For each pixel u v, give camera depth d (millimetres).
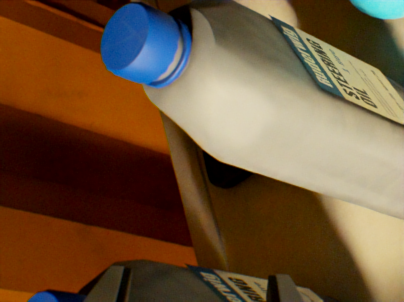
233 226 752
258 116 517
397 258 657
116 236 860
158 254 888
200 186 784
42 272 775
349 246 683
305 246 705
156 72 503
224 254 750
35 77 930
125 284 244
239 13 555
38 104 930
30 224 793
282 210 727
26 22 931
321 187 582
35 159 893
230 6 557
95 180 937
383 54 711
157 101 526
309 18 764
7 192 814
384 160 592
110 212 898
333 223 696
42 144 910
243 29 540
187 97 513
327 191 589
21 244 775
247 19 554
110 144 983
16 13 927
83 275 805
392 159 596
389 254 662
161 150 1039
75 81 964
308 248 703
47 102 937
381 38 716
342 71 602
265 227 732
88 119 971
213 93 511
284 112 523
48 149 913
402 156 602
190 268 568
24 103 918
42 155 902
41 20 949
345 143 563
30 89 925
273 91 518
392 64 704
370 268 668
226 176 753
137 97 1021
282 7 784
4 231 769
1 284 739
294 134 536
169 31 501
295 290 250
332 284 683
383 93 629
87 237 833
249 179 755
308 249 703
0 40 906
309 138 544
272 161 542
